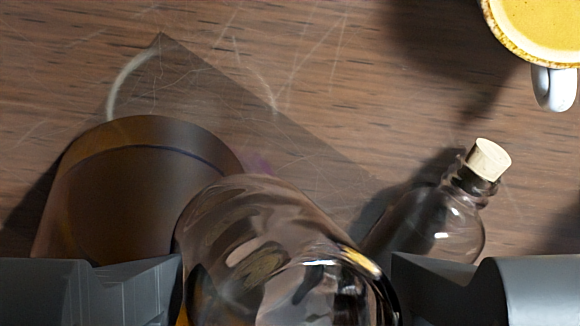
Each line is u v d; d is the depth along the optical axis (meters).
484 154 0.349
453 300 0.157
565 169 0.387
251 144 0.372
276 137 0.370
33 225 0.387
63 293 0.131
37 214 0.384
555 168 0.386
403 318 0.195
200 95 0.358
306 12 0.342
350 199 0.389
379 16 0.344
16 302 0.130
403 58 0.354
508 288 0.132
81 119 0.361
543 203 0.396
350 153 0.377
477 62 0.357
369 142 0.374
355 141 0.374
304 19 0.343
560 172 0.387
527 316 0.130
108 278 0.164
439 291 0.166
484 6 0.294
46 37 0.342
